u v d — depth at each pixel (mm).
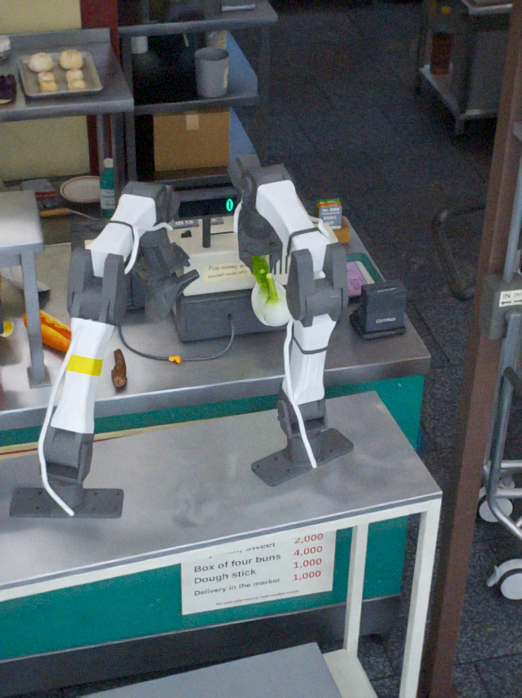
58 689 3106
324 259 2191
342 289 2186
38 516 2293
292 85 6088
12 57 4261
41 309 2832
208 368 2657
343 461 2434
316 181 5288
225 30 5129
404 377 2744
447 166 5414
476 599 3366
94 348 2249
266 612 3052
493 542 3543
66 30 4330
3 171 4589
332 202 3070
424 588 2500
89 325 2251
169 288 2489
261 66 4845
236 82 5012
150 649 3020
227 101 4895
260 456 2443
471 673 3161
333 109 5871
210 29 4693
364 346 2729
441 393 4103
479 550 3517
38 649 2946
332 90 6046
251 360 2682
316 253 2178
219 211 2603
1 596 2177
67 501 2279
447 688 3057
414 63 6326
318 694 2783
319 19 6803
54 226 4350
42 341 2708
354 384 2723
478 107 5588
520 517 3312
